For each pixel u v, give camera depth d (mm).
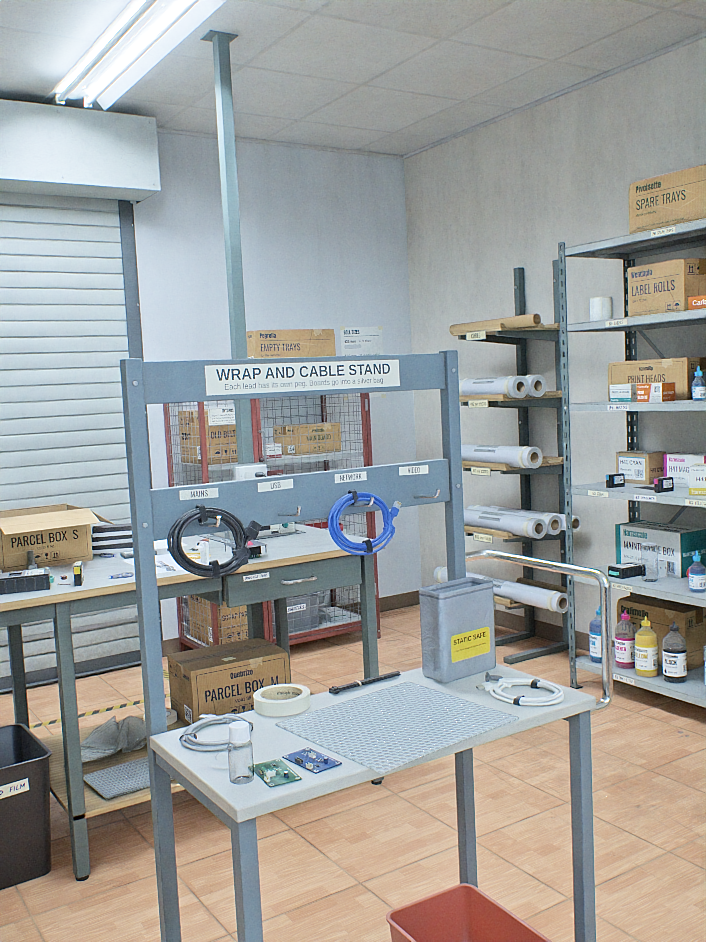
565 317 3916
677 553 3821
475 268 5081
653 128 4011
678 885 2473
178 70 3898
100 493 4609
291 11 3348
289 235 5156
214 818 2996
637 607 4008
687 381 3673
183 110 4444
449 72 4090
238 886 1266
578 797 1613
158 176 4395
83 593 2571
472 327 4464
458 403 1832
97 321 4565
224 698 3269
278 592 2928
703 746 3378
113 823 2996
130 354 4636
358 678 4363
